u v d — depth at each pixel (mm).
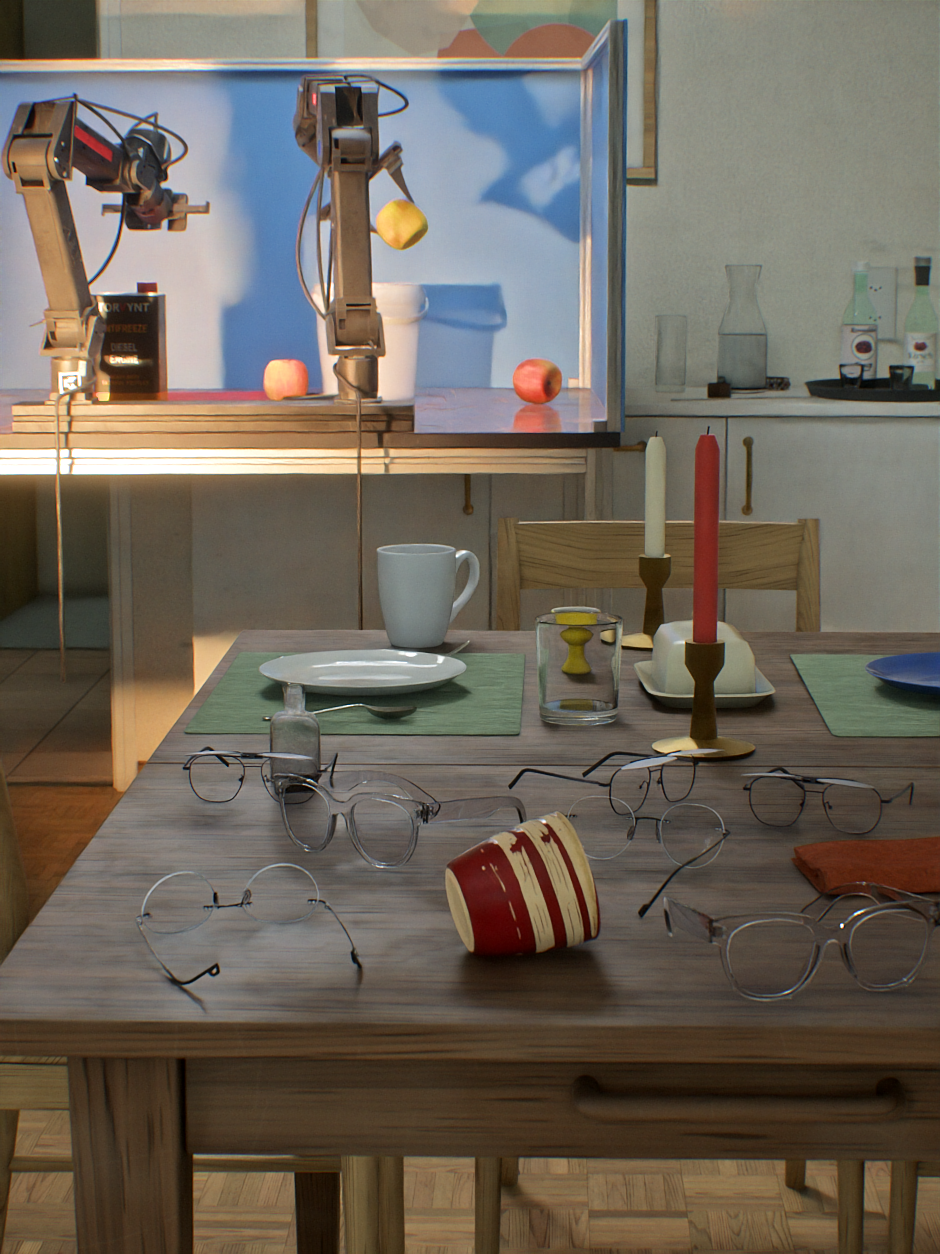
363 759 2178
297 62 4592
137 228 4077
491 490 4874
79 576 8254
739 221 5229
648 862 1832
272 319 4685
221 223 4658
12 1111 2743
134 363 4015
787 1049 1462
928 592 4877
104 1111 1541
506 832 1599
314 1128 1550
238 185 4647
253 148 4636
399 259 4667
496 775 2115
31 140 3652
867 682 2514
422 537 4892
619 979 1553
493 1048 1468
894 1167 2740
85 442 3761
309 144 4023
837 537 4866
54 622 7700
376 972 1568
